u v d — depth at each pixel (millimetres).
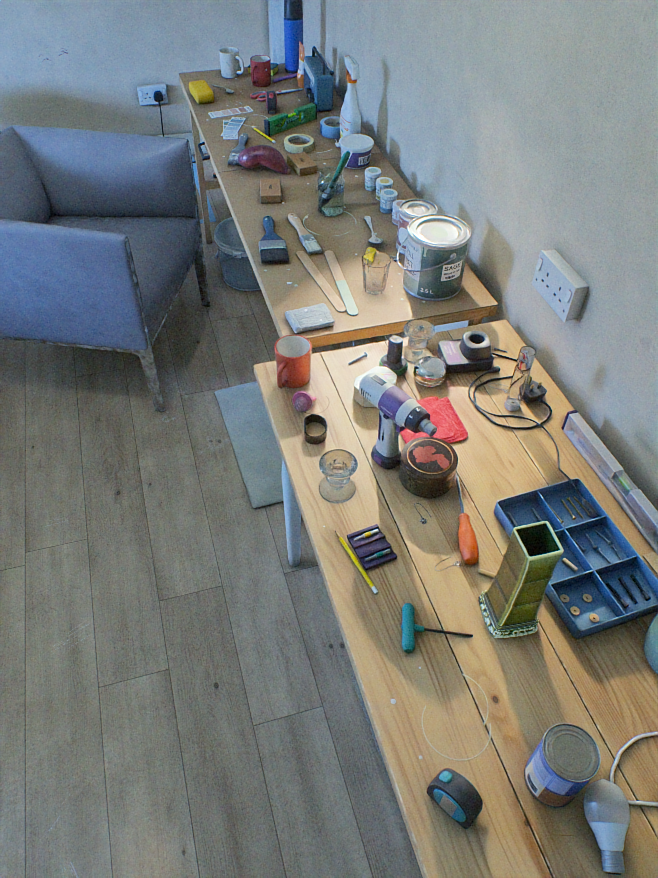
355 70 2187
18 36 3377
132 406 2596
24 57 3446
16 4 3285
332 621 2005
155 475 2370
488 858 942
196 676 1889
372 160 2320
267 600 2049
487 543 1291
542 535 1070
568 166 1428
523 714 1076
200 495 2313
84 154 2494
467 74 1751
